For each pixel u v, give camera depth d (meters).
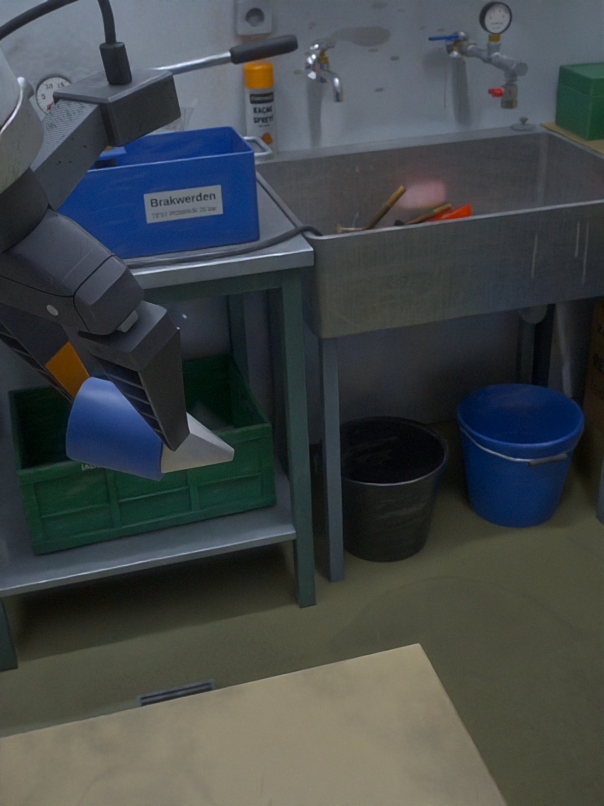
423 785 0.649
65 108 0.449
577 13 2.293
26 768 0.675
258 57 1.665
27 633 2.042
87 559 1.929
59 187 0.439
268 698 0.723
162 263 1.642
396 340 2.574
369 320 1.835
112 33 0.441
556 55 2.328
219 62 1.655
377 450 2.326
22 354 0.526
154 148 1.796
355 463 2.323
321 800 0.642
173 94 0.463
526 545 2.231
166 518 1.991
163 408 0.471
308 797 0.645
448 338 2.615
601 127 2.216
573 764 1.691
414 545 2.197
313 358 2.532
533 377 2.704
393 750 0.676
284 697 0.724
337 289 1.785
